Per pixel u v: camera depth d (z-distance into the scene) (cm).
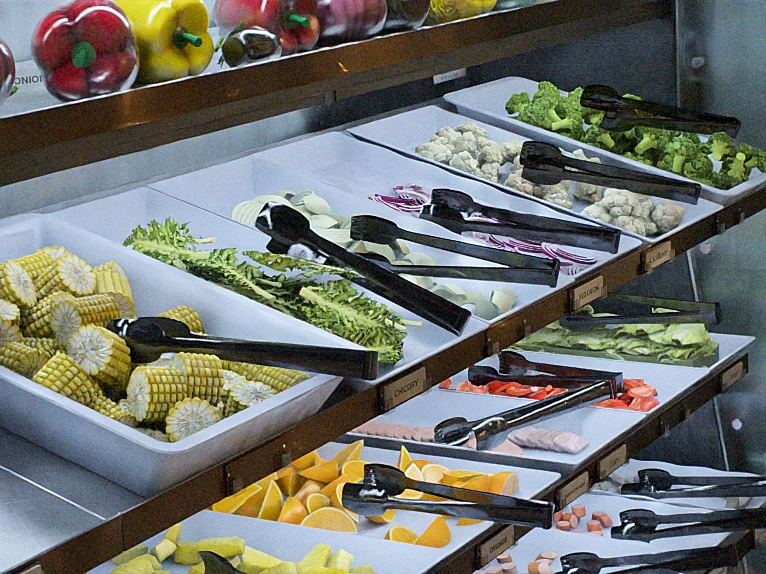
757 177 266.4
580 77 294.0
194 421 159.5
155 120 180.8
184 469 158.0
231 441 162.8
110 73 176.9
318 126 266.3
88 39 176.8
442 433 246.9
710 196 258.6
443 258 222.7
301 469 241.1
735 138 277.1
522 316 211.6
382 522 225.1
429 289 214.9
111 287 179.0
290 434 172.9
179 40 189.5
